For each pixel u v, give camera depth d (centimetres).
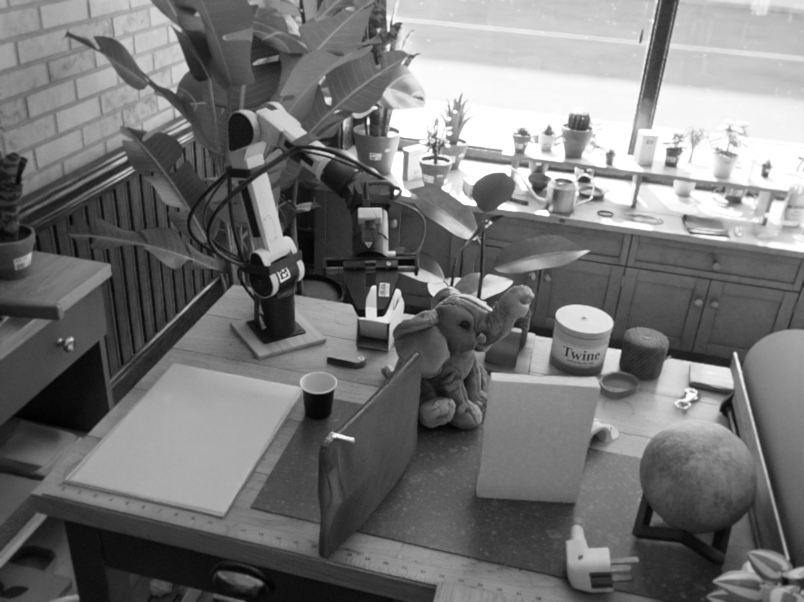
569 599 101.1
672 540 105.7
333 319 162.0
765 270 297.0
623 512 116.1
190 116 194.4
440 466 122.9
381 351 152.1
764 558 77.4
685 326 314.0
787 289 297.4
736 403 133.0
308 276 300.7
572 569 100.9
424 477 120.4
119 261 253.9
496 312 121.4
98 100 231.2
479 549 108.1
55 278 171.0
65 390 196.9
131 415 129.0
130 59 180.6
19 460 184.5
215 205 199.8
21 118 200.1
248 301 166.7
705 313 309.5
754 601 75.6
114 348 259.4
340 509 102.4
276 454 123.6
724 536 107.9
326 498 100.2
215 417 129.8
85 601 126.6
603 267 311.1
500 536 110.4
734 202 330.3
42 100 206.7
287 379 142.0
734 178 307.9
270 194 144.7
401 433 113.5
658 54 322.7
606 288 315.7
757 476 103.8
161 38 259.0
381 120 325.3
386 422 108.6
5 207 161.0
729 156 306.6
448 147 339.9
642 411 139.4
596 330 144.5
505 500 116.9
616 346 331.8
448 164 316.6
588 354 145.9
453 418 129.9
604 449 129.3
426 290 335.8
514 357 145.3
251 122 132.3
